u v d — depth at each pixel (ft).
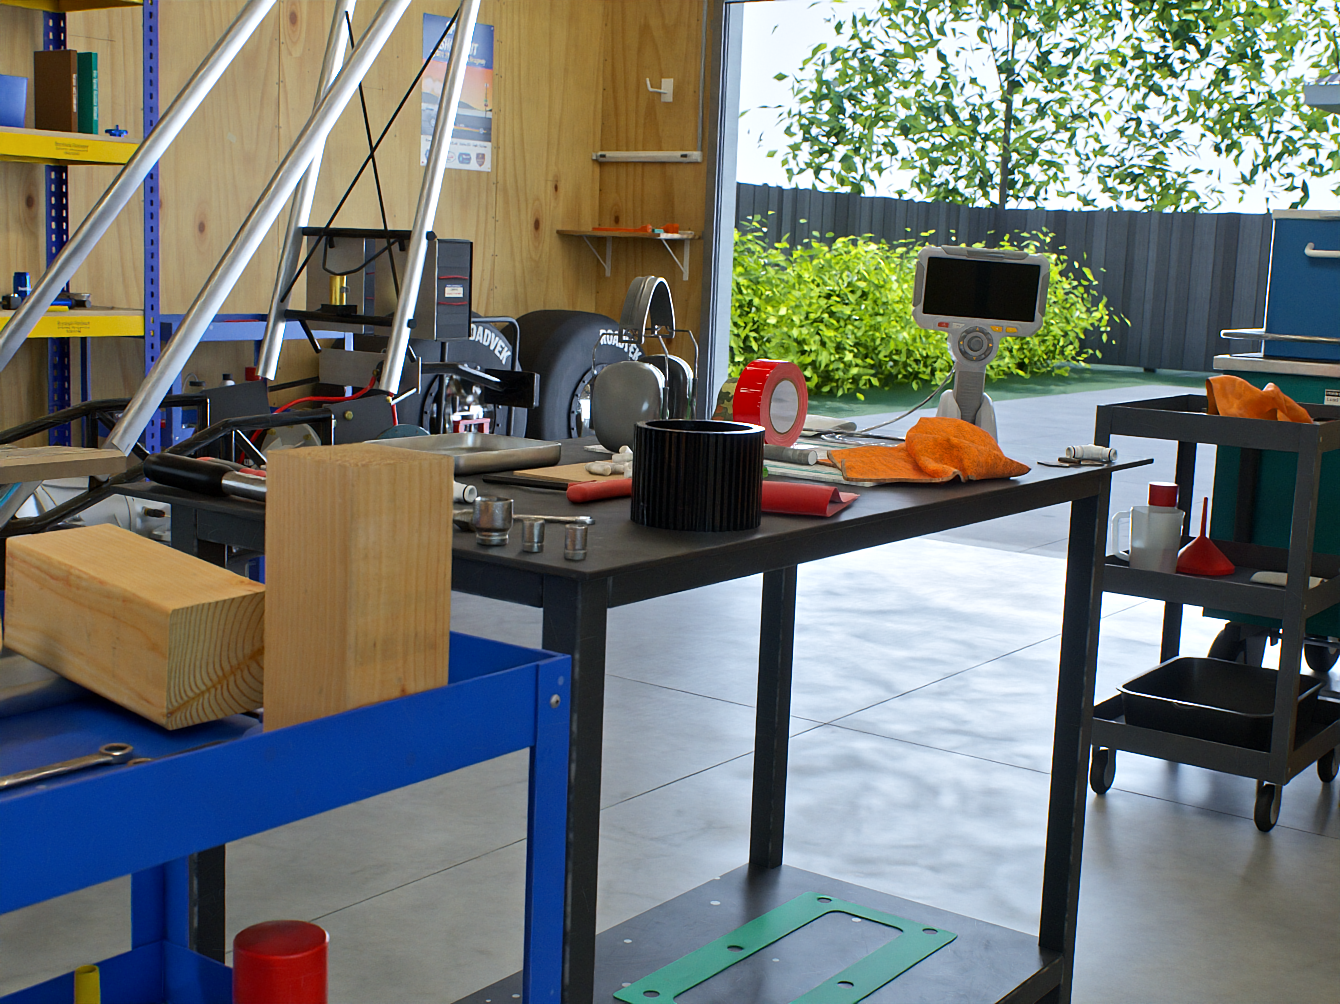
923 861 10.830
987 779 12.604
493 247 24.033
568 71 24.880
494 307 24.196
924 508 5.765
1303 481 11.096
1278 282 13.552
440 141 13.416
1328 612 13.340
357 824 11.097
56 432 18.725
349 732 3.446
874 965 7.429
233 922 9.440
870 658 16.272
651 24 24.896
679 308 25.078
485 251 23.910
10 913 9.441
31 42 17.931
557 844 4.027
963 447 6.353
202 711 3.855
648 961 7.389
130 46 18.903
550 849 4.008
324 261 13.897
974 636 17.410
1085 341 64.726
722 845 10.976
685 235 24.428
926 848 11.072
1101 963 9.352
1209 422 11.434
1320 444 11.076
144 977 4.962
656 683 15.013
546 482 5.697
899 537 5.925
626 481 5.635
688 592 19.074
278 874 10.175
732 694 14.742
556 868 4.035
